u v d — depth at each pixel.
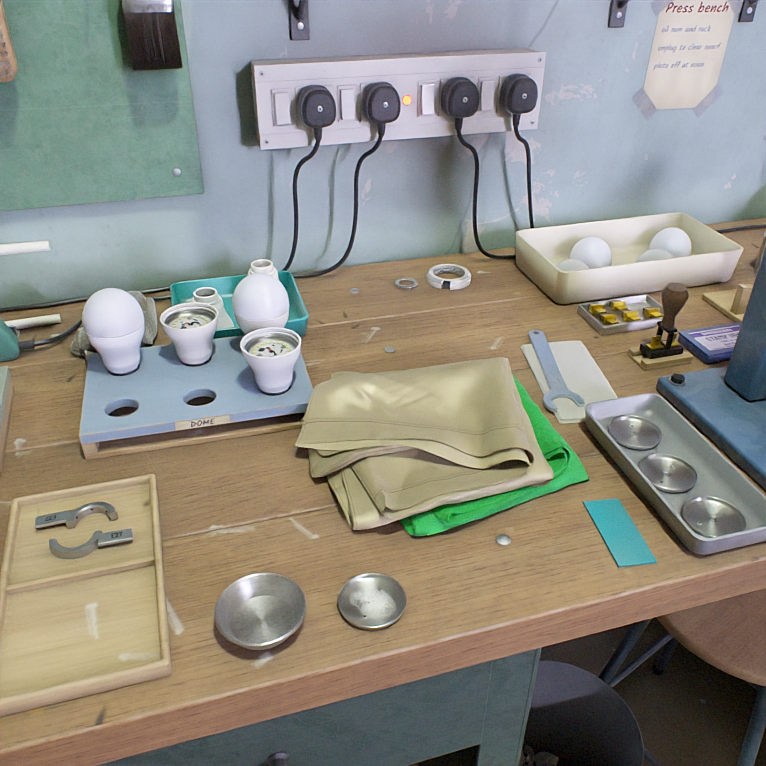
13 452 0.699
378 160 0.986
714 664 0.933
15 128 0.832
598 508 0.638
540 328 0.902
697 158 1.131
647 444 0.706
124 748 0.489
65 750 0.473
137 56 0.795
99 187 0.891
